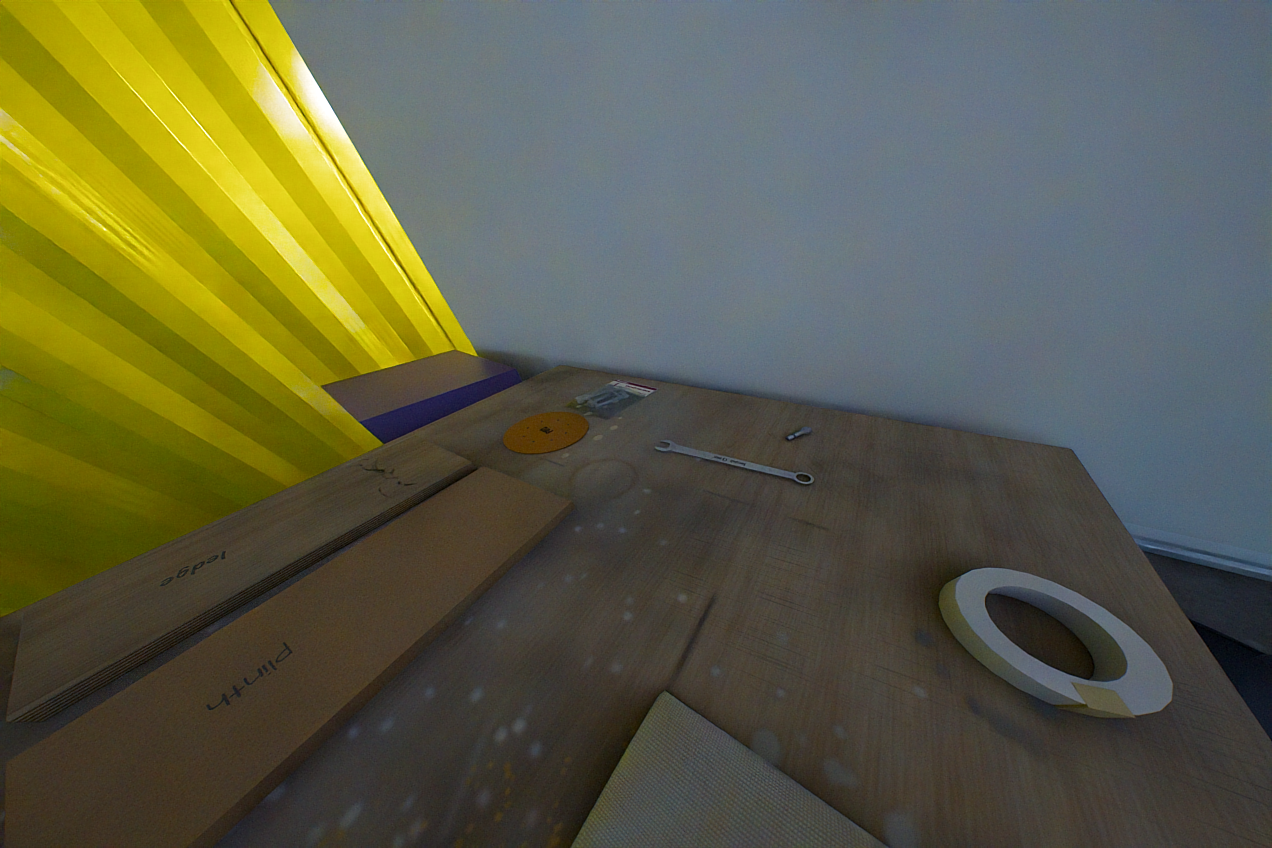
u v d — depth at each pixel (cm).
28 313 72.2
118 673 22.1
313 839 15.4
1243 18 18.9
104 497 90.2
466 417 51.9
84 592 26.6
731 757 16.0
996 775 15.6
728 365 53.8
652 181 39.5
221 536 31.0
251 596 26.4
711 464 37.4
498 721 18.7
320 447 122.6
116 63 66.7
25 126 64.4
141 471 94.7
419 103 46.4
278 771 16.8
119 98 68.2
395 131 51.6
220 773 16.6
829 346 43.8
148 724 18.6
